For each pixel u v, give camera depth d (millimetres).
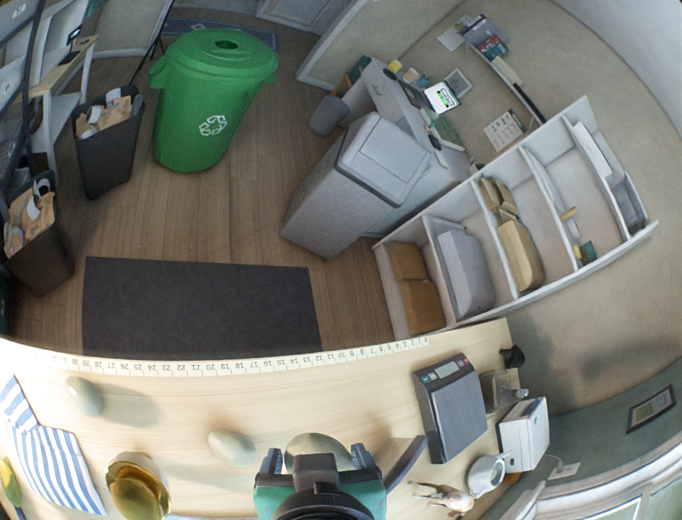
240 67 985
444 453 549
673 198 551
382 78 1749
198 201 1475
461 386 654
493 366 850
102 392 302
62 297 853
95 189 1037
